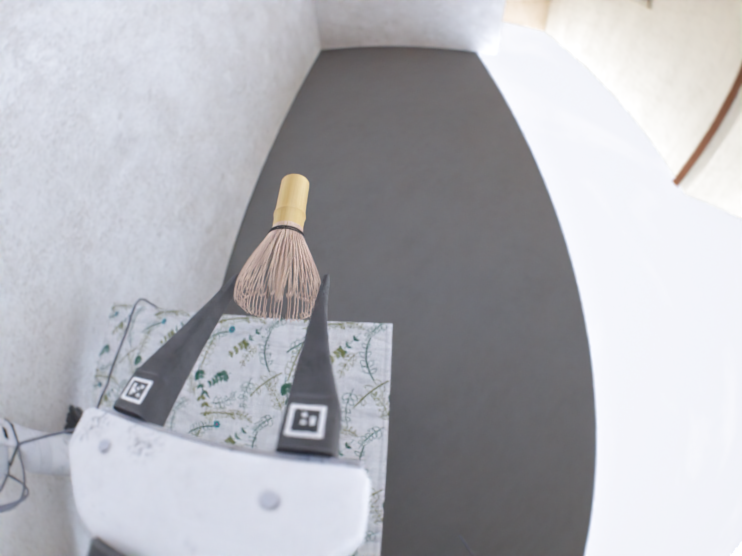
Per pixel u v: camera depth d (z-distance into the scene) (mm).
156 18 613
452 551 820
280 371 515
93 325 630
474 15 2275
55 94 357
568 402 1065
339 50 2831
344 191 1690
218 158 1309
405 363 1224
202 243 1253
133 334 562
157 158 878
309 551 51
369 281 1413
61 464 264
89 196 591
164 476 62
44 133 368
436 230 1524
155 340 553
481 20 2313
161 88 797
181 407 484
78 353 558
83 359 574
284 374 512
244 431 464
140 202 827
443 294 1358
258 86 1596
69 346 526
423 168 1745
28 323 385
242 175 1584
